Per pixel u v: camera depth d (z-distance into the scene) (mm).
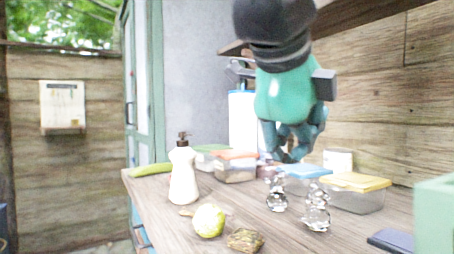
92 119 2006
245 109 956
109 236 2094
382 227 472
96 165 2041
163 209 577
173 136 1155
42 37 7553
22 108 1794
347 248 402
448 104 590
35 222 1859
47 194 1889
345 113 832
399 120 684
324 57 899
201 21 1193
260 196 659
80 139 1973
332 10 626
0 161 1727
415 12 646
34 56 1815
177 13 1137
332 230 464
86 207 2019
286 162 363
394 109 696
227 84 1275
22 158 1805
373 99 749
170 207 589
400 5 601
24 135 1805
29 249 1848
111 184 2101
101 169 2058
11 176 1770
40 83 1798
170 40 1128
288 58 237
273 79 255
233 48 994
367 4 592
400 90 683
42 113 1813
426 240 169
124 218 2163
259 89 268
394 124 705
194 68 1188
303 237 440
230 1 1261
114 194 2111
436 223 164
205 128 1229
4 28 1728
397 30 683
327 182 574
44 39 7428
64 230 1953
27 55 1795
